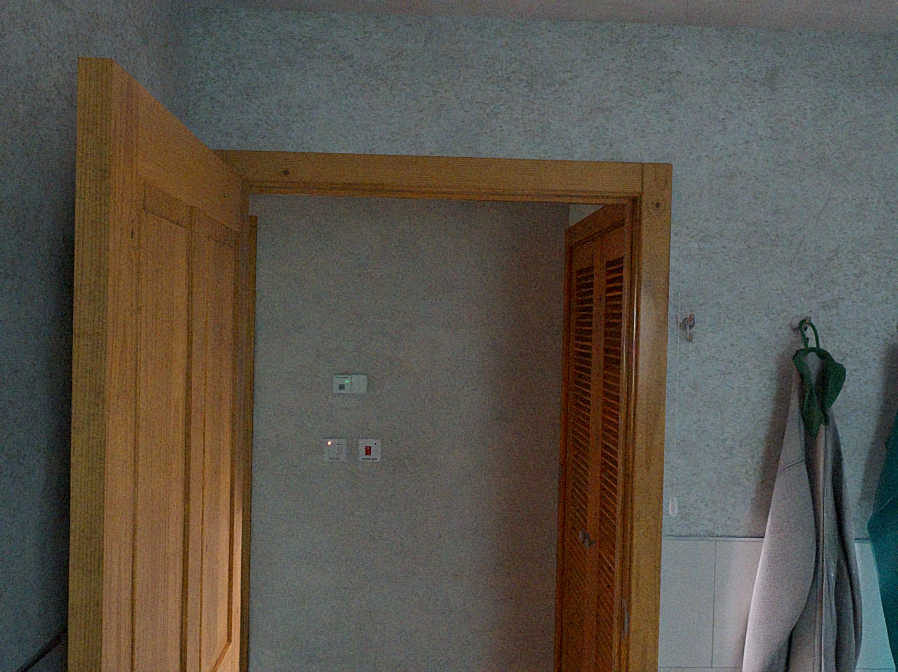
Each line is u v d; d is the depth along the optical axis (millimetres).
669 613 1948
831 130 1950
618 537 1994
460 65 1918
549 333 3192
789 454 1852
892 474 1869
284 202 3149
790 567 1816
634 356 1943
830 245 1955
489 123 1922
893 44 1952
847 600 1845
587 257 2815
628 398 1978
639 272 1929
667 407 1948
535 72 1924
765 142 1945
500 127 1923
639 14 1874
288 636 3177
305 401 3164
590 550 2652
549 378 3194
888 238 1959
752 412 1955
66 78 1253
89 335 970
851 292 1958
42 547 1210
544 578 3207
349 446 3173
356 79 1910
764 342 1953
